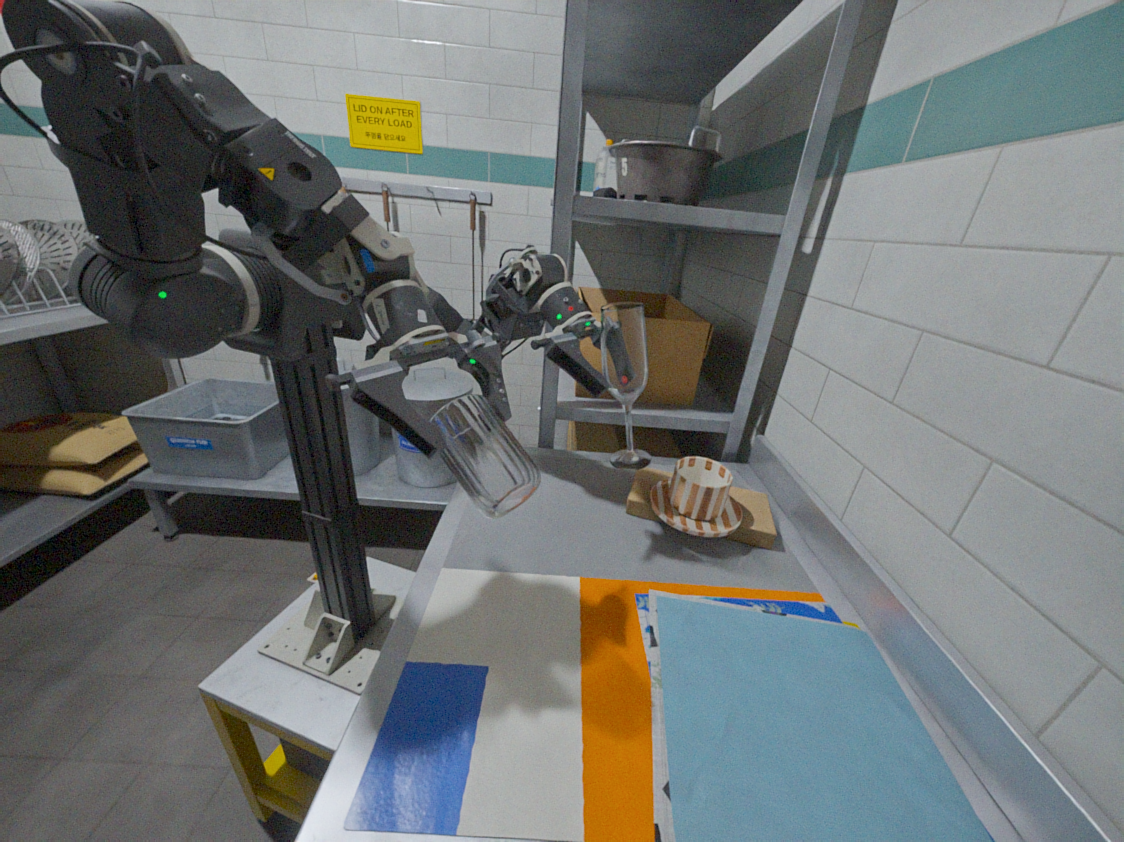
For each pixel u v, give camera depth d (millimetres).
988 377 439
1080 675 344
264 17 1362
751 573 595
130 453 1689
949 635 459
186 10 1354
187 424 1458
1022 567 393
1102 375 346
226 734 786
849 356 656
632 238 1635
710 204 1393
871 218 632
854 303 655
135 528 1694
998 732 368
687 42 984
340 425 679
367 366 356
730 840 324
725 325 1177
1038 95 412
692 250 1558
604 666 449
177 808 940
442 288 1713
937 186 520
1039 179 405
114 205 349
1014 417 411
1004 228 435
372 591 934
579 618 501
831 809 348
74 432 1553
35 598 1375
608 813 336
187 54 336
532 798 341
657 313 1256
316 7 1352
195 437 1482
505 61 1409
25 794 938
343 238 378
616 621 502
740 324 1076
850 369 652
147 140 314
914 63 572
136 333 401
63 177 1550
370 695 403
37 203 1585
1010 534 406
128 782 973
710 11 839
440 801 334
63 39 272
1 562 1270
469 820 325
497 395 414
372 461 1697
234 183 345
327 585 774
